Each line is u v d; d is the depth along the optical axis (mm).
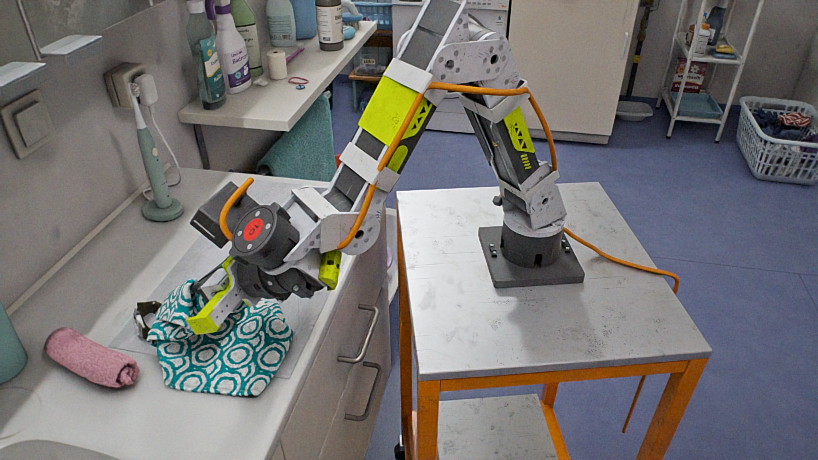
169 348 771
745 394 1770
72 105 942
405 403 1434
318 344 820
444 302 845
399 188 2791
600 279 886
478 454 1259
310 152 1790
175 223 1051
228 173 1201
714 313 2070
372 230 651
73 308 865
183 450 667
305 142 1721
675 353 761
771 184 2818
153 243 1001
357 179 637
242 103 1278
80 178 980
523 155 744
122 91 1014
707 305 2105
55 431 686
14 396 728
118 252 980
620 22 2722
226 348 785
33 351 792
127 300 880
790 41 3215
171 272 934
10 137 820
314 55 1542
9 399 724
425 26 613
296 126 1697
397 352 1928
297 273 629
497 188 1107
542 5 2751
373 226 649
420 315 823
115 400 725
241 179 1181
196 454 663
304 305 870
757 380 1815
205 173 1202
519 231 856
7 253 846
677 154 3075
